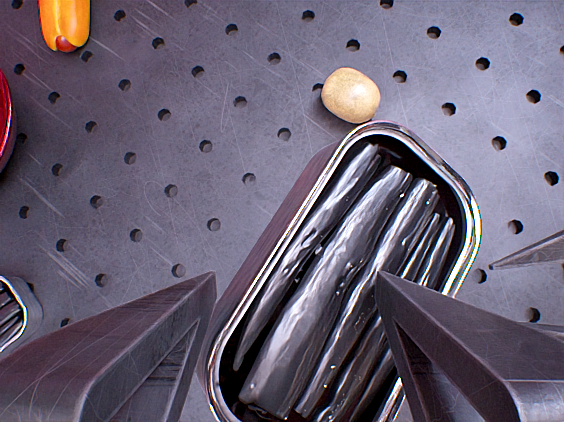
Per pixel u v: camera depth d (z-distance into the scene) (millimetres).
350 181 147
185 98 431
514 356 79
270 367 133
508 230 383
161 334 100
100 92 442
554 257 122
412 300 111
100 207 427
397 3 419
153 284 411
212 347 123
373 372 148
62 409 69
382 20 419
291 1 431
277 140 415
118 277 416
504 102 396
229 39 433
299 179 160
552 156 386
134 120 434
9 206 438
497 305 376
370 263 149
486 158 392
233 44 432
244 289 129
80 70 447
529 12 404
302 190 148
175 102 431
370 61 415
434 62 408
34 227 432
